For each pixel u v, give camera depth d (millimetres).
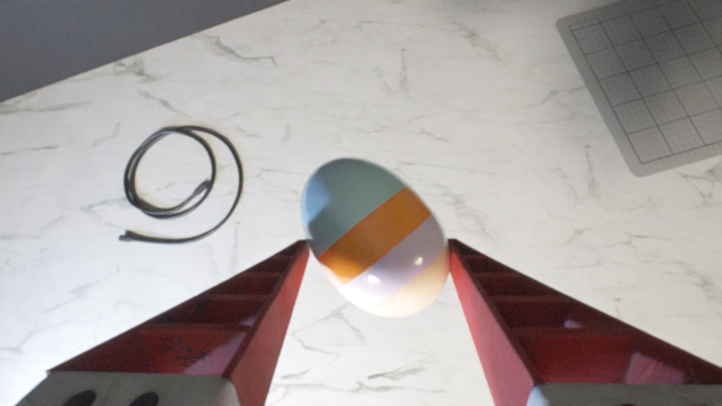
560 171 449
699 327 390
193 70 540
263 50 537
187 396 50
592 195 437
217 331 66
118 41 524
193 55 547
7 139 540
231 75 531
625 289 407
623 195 434
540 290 80
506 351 61
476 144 468
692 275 404
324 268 99
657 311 398
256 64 532
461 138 472
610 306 404
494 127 472
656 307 399
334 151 484
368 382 408
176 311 75
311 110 504
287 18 548
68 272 476
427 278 90
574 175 446
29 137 538
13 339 460
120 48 537
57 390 52
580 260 420
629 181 437
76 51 516
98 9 466
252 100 517
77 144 526
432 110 486
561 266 420
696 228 416
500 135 468
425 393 400
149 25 515
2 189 519
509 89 483
